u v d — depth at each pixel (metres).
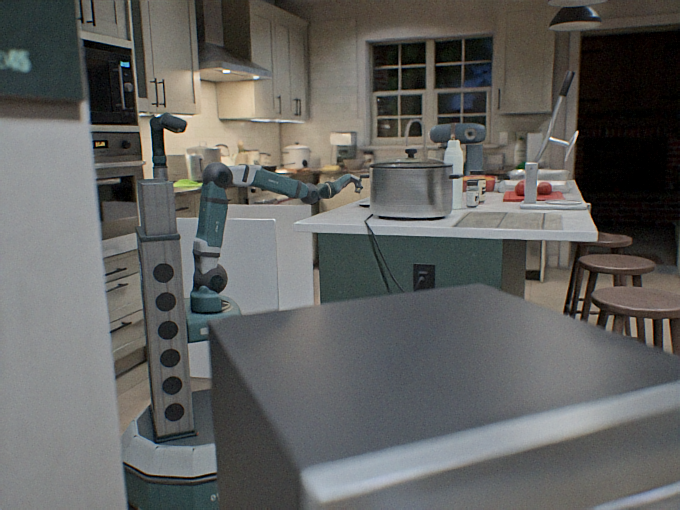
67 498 0.999
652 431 0.697
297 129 5.920
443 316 1.081
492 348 0.914
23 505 0.914
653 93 7.426
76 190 0.989
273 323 1.060
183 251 2.923
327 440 0.646
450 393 0.757
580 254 3.156
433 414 0.701
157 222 1.787
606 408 0.703
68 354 0.987
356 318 1.080
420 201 1.957
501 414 0.698
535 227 1.789
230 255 2.868
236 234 2.840
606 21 4.857
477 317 1.071
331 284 1.993
